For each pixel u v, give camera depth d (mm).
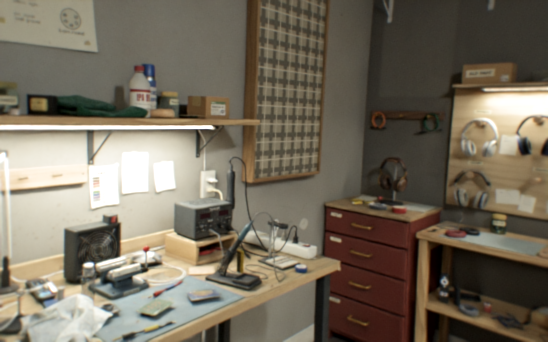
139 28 1718
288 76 2295
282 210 2468
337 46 2711
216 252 1753
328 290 1758
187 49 1889
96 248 1505
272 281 1513
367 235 2584
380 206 2583
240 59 2121
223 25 2024
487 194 2513
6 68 1408
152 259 1670
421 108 2799
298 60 2340
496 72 2426
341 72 2772
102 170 1657
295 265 1659
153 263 1618
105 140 1551
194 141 1960
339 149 2842
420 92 2798
